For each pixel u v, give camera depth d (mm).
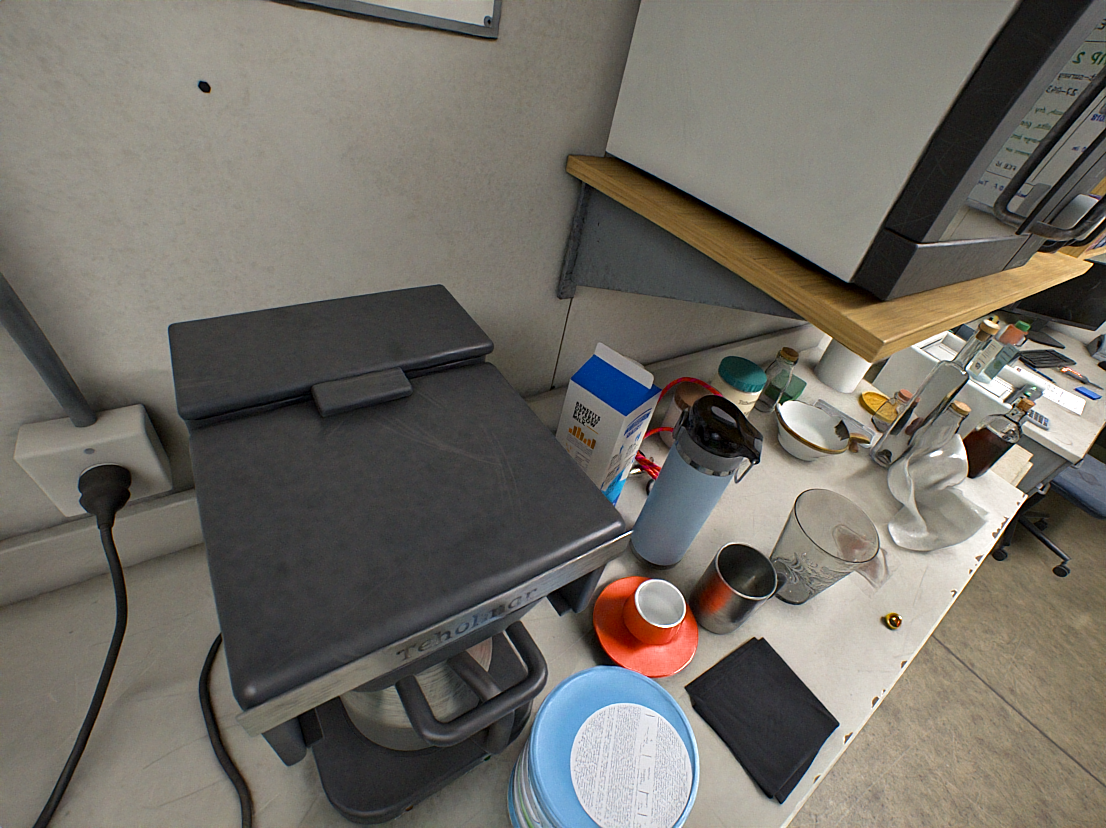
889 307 387
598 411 574
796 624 652
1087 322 2449
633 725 367
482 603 237
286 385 292
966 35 274
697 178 452
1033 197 463
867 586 727
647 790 333
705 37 404
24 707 419
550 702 367
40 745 403
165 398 455
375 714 356
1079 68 455
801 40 344
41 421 406
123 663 453
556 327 726
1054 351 2342
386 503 261
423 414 318
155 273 388
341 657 199
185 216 376
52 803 374
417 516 259
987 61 269
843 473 929
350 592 219
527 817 373
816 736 530
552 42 457
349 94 390
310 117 384
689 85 430
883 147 321
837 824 1248
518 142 507
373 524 249
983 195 527
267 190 400
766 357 1173
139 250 372
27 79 294
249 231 411
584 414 591
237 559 217
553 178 561
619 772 339
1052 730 1588
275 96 362
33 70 293
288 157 393
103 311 382
